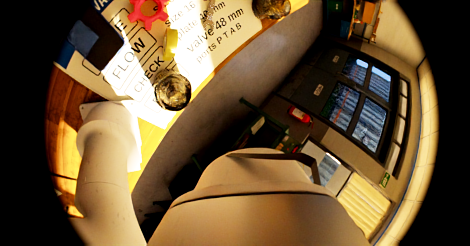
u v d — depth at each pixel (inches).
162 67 7.48
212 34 8.58
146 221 61.51
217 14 7.55
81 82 3.07
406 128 31.99
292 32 63.11
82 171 1.97
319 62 86.53
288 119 73.93
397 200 20.71
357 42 70.10
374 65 59.36
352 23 57.84
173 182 62.47
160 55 6.83
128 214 2.59
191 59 8.82
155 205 63.32
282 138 51.68
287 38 63.66
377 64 57.56
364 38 63.67
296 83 87.86
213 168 2.41
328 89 74.07
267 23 11.45
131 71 5.84
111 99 5.51
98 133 3.80
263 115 57.90
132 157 6.51
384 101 48.22
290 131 70.23
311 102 76.48
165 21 5.48
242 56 50.87
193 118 52.21
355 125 56.14
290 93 86.52
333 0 51.58
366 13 39.71
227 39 9.82
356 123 56.35
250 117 86.27
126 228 1.99
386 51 50.43
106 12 2.20
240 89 63.18
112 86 5.19
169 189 61.52
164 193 64.32
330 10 67.45
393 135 35.94
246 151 2.71
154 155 45.81
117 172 3.55
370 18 40.13
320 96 75.05
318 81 80.19
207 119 58.81
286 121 73.97
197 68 9.72
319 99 74.58
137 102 7.34
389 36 37.29
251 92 71.21
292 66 88.58
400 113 37.91
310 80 83.61
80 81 2.98
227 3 7.27
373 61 59.67
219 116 63.78
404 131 32.88
